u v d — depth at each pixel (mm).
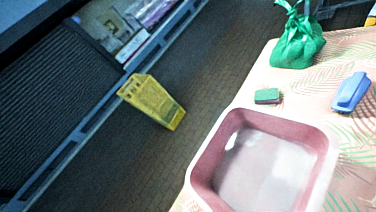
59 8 2767
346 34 577
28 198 3248
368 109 404
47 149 3342
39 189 3350
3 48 2427
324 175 283
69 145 3565
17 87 2814
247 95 669
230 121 529
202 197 396
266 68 703
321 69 548
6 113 2790
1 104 2720
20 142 3019
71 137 3545
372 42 504
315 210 263
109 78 3893
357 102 401
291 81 587
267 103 585
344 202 330
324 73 532
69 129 3543
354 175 346
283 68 647
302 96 527
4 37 2408
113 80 3984
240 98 681
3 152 2880
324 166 291
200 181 469
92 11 5461
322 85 511
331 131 318
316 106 481
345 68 502
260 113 446
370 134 373
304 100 514
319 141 348
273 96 557
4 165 2931
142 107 1663
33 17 2572
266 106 582
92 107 3771
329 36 615
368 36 524
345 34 579
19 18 2584
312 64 581
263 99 574
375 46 491
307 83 545
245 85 713
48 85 3104
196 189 425
